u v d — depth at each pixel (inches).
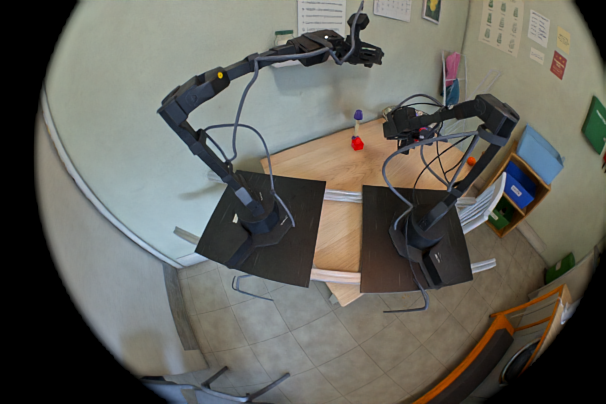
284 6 18.59
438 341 22.21
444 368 14.18
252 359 20.53
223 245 15.83
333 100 33.65
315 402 11.46
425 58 40.28
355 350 24.58
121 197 17.50
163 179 22.52
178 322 19.82
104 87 9.14
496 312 21.81
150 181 20.92
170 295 24.61
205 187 28.78
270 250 17.98
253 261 16.76
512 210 43.29
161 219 25.62
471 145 9.36
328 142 35.36
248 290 35.67
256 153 31.32
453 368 12.88
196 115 21.25
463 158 10.23
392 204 22.96
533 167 28.84
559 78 16.13
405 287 14.56
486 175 56.17
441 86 53.95
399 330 27.56
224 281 36.33
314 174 28.96
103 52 6.51
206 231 18.72
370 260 17.32
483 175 57.56
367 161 31.43
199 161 25.42
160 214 24.99
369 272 16.27
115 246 14.94
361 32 27.09
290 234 19.68
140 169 18.77
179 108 7.92
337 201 25.11
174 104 7.58
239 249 16.05
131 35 8.79
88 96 7.22
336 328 29.58
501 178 22.27
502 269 32.56
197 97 8.31
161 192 23.27
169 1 9.72
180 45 14.46
